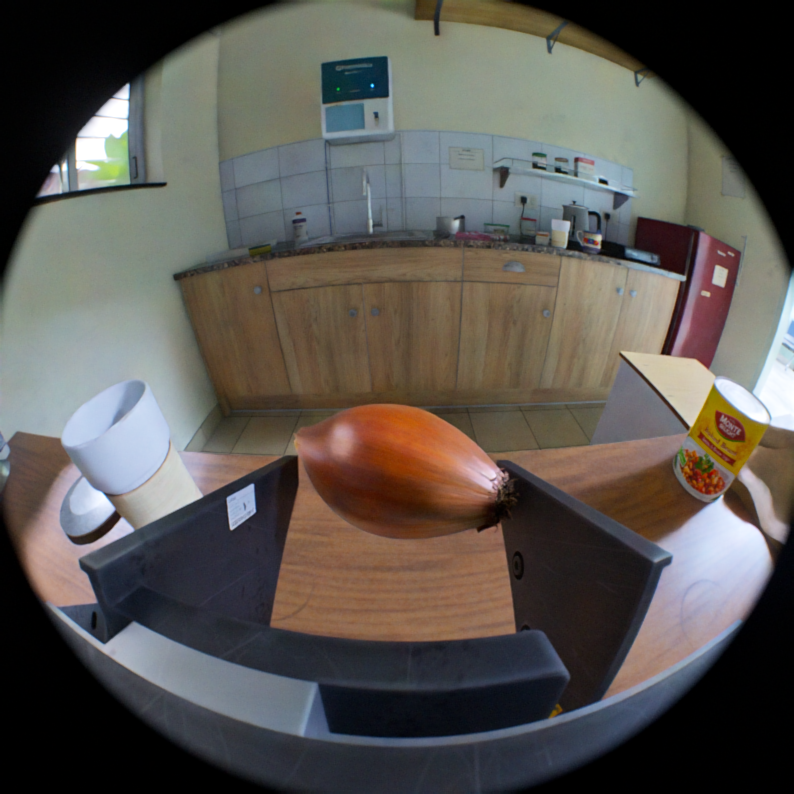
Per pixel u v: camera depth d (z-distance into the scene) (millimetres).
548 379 1437
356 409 91
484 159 1300
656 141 1018
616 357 1351
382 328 1304
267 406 1624
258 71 926
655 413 694
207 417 1438
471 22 746
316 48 877
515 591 69
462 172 1353
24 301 368
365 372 1427
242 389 1483
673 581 137
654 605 128
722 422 161
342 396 1582
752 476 175
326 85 914
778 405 1356
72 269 538
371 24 789
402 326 1298
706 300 1067
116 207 659
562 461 258
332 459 79
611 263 1047
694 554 147
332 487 79
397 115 1172
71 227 482
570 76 896
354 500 75
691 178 1069
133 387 174
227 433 1482
